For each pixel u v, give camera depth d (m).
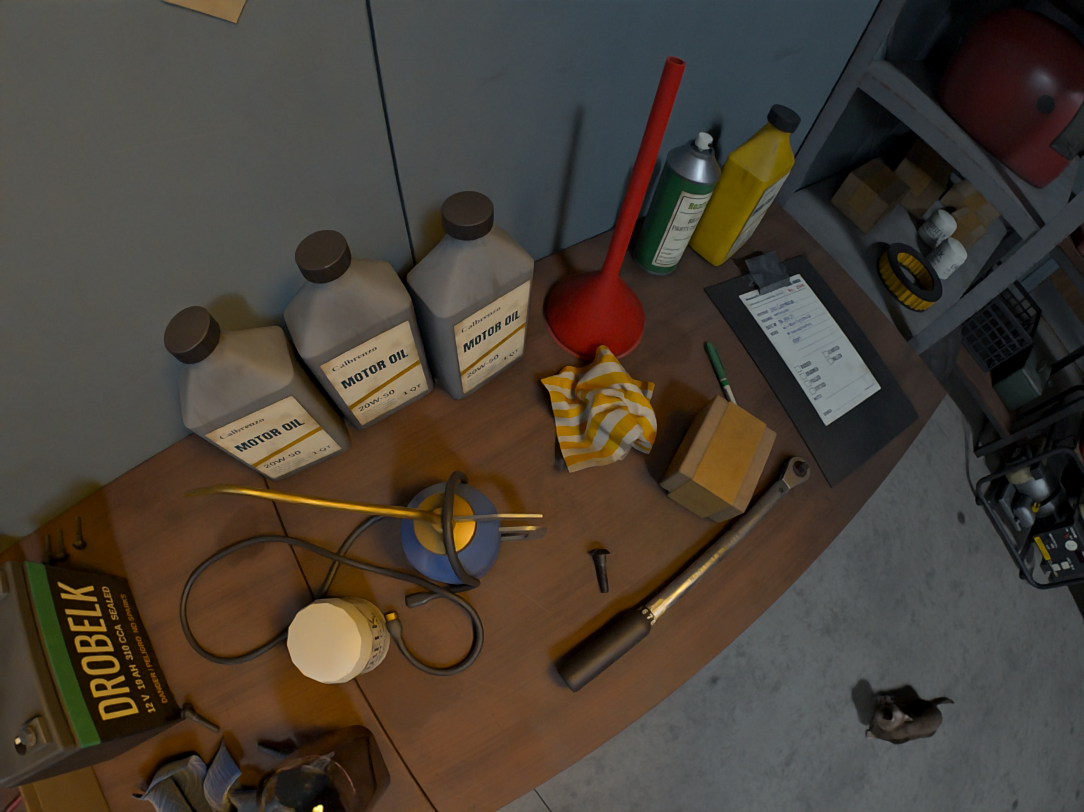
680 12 0.368
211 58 0.207
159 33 0.175
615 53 0.381
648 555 0.446
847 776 0.981
